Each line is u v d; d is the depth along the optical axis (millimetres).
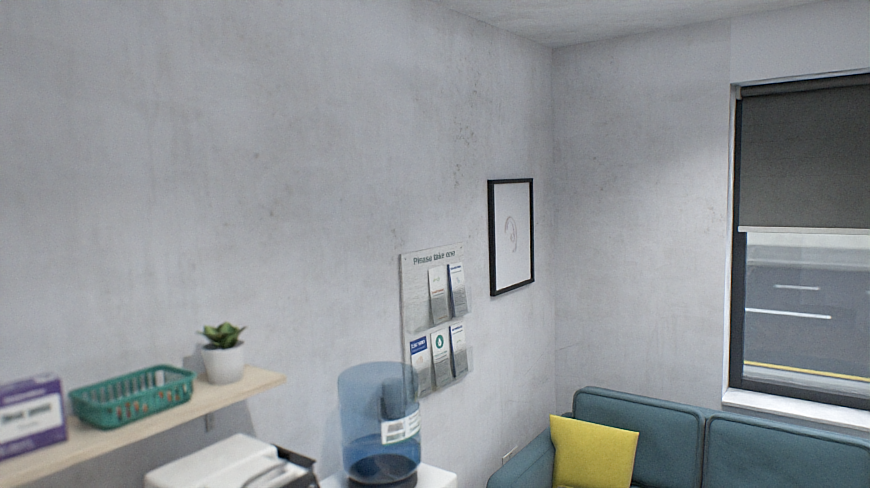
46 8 1120
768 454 2220
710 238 2628
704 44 2554
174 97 1338
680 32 2606
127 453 1282
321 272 1733
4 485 925
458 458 2399
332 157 1751
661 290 2783
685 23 2561
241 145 1489
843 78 2324
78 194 1180
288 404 1650
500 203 2575
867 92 2317
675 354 2778
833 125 2393
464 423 2427
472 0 2126
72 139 1167
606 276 2938
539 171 2914
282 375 1381
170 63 1327
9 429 988
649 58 2698
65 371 1173
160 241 1324
